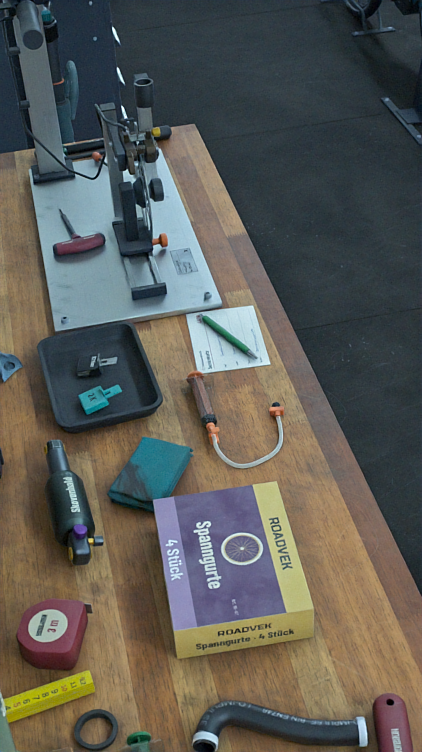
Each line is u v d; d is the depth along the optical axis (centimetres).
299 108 402.1
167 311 154.8
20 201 186.9
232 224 175.5
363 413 260.1
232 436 133.8
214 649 107.3
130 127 398.8
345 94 409.5
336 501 123.6
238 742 99.6
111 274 163.7
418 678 103.8
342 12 480.8
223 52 452.0
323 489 125.3
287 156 371.3
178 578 109.5
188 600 107.2
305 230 330.7
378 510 122.0
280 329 151.3
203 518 116.1
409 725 99.8
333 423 134.5
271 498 117.8
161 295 158.1
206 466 129.8
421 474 242.0
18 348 151.9
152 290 157.2
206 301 156.1
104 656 108.4
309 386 140.7
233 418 136.6
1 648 110.0
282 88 417.9
